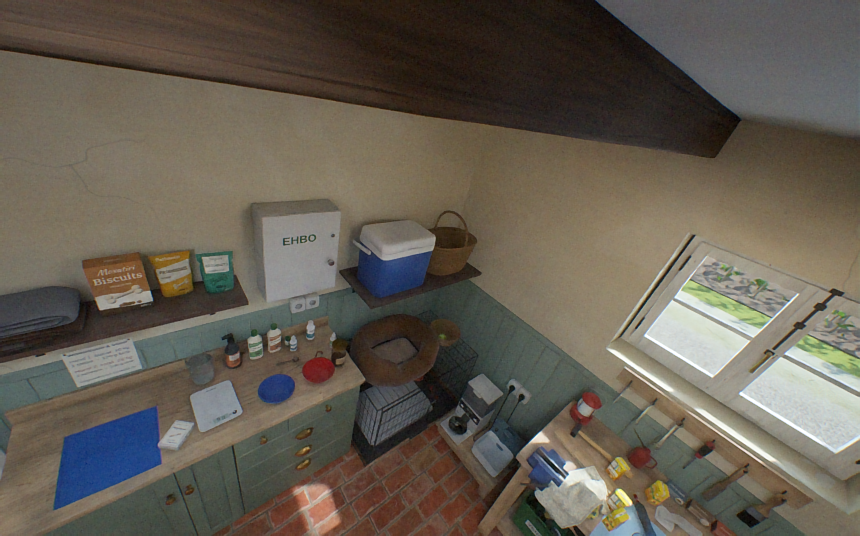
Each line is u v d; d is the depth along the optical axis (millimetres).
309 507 1894
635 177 1464
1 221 954
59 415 1288
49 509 1047
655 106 620
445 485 2150
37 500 1060
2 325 924
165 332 1439
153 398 1421
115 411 1344
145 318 1169
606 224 1595
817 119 797
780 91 591
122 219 1132
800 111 743
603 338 1711
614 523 1285
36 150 925
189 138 1129
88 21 153
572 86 419
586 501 1338
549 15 331
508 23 304
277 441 1561
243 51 194
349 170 1589
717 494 1381
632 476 1543
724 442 1366
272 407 1496
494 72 325
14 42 143
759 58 431
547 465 1374
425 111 298
